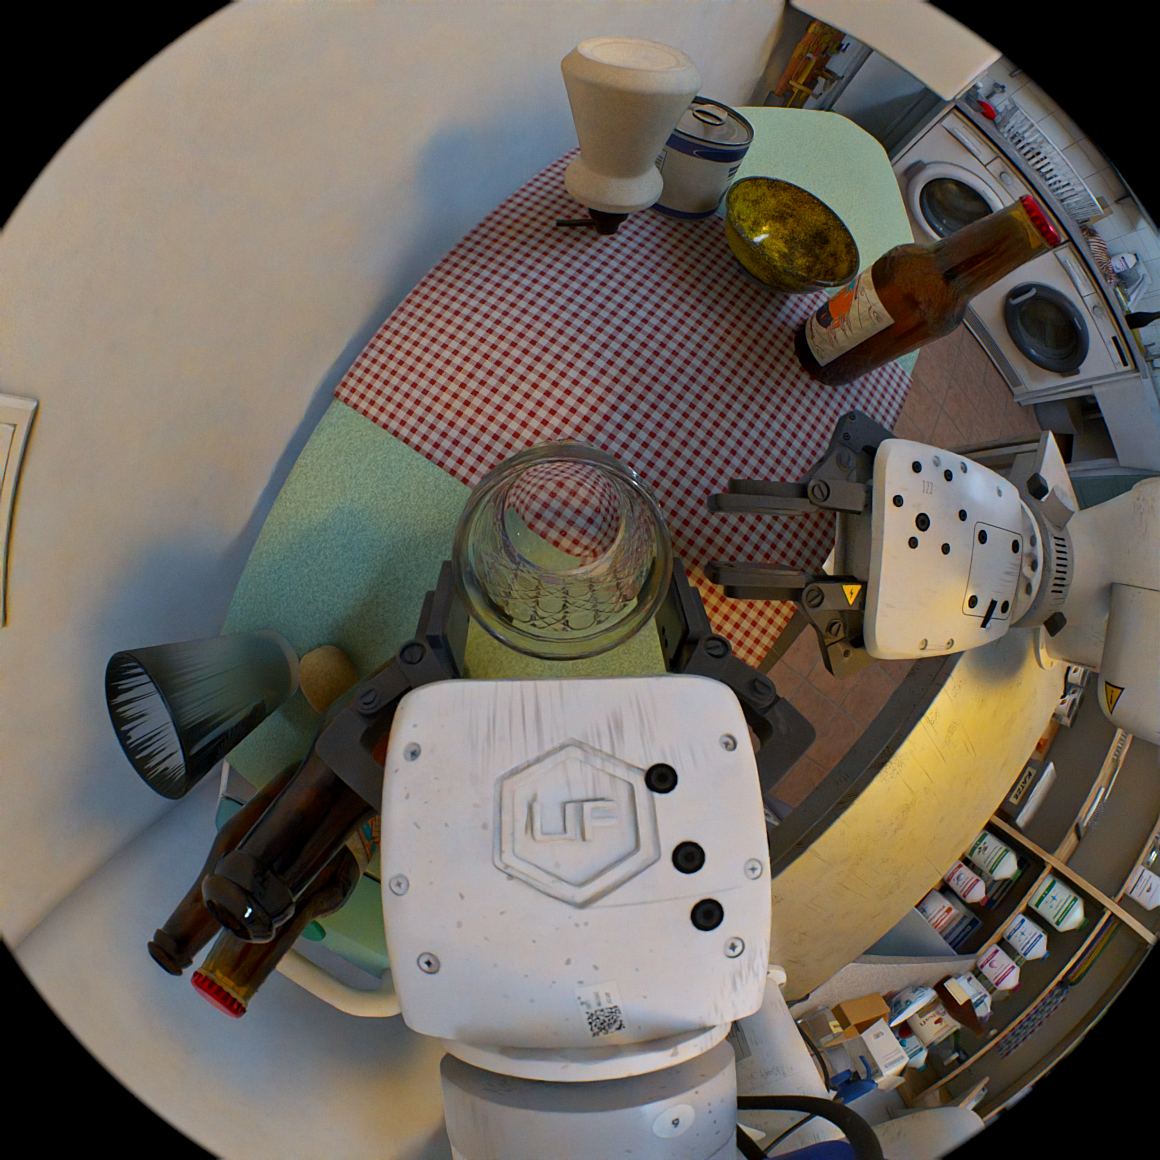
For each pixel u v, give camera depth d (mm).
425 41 86
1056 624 121
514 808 89
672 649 158
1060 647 244
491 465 273
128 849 250
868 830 286
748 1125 111
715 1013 55
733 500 160
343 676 251
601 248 258
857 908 301
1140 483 65
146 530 211
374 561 276
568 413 271
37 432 71
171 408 181
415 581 279
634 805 91
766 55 279
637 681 115
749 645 293
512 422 271
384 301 329
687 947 66
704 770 97
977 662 275
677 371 271
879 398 277
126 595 211
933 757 282
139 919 180
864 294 172
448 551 278
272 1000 240
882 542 148
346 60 69
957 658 276
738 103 453
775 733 126
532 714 106
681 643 151
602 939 67
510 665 288
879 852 291
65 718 148
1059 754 738
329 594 277
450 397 267
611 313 264
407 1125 152
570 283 260
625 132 131
